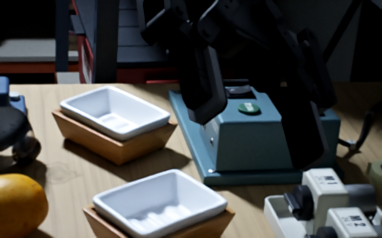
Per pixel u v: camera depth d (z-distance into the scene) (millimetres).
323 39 1716
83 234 924
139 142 1055
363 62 1407
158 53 1879
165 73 1867
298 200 932
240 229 955
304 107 521
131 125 1114
